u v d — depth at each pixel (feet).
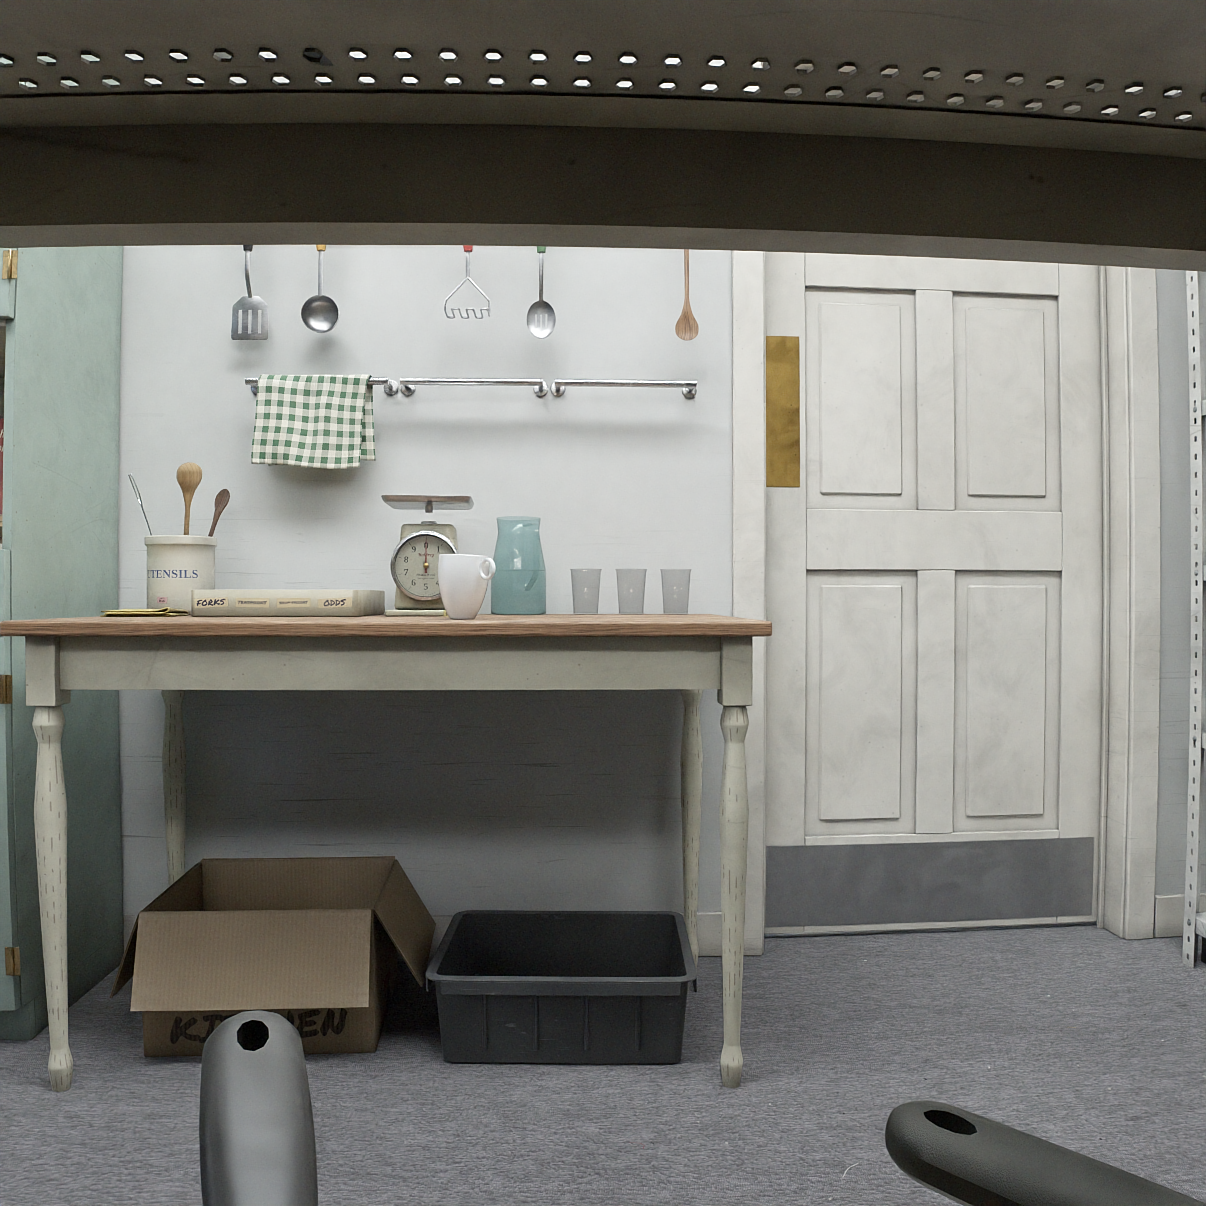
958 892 6.903
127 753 6.324
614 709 6.494
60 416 5.488
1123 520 6.728
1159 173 0.973
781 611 6.826
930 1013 5.549
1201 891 6.727
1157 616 6.648
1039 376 6.936
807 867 6.842
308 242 0.973
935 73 6.744
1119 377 6.753
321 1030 5.041
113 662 4.554
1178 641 6.706
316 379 6.139
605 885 6.497
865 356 6.866
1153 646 6.648
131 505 6.317
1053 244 0.972
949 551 6.889
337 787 6.399
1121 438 6.742
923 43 0.784
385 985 5.516
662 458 6.503
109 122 0.910
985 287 6.895
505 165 0.937
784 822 6.835
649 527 6.500
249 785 6.368
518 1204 3.766
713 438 6.520
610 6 0.739
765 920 6.832
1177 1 0.706
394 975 5.938
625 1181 3.929
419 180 0.932
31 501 5.183
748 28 0.768
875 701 6.882
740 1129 4.330
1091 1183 0.767
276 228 0.938
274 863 6.015
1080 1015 5.456
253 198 0.924
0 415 6.196
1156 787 6.655
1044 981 5.974
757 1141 4.227
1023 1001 5.680
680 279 6.503
